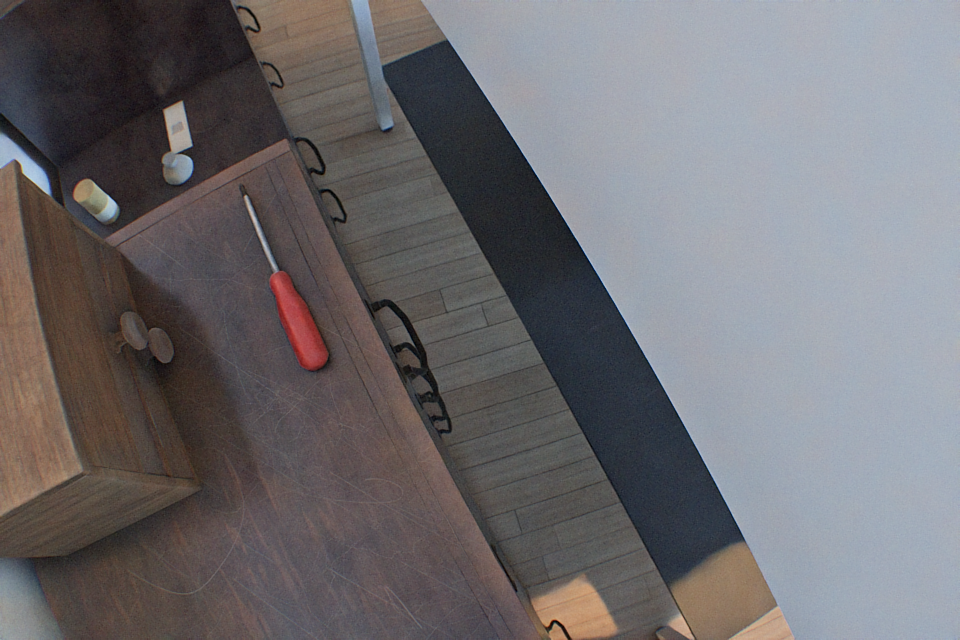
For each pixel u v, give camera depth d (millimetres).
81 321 446
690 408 487
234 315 586
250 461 549
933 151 168
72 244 483
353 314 587
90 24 804
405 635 509
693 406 479
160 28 903
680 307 423
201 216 614
